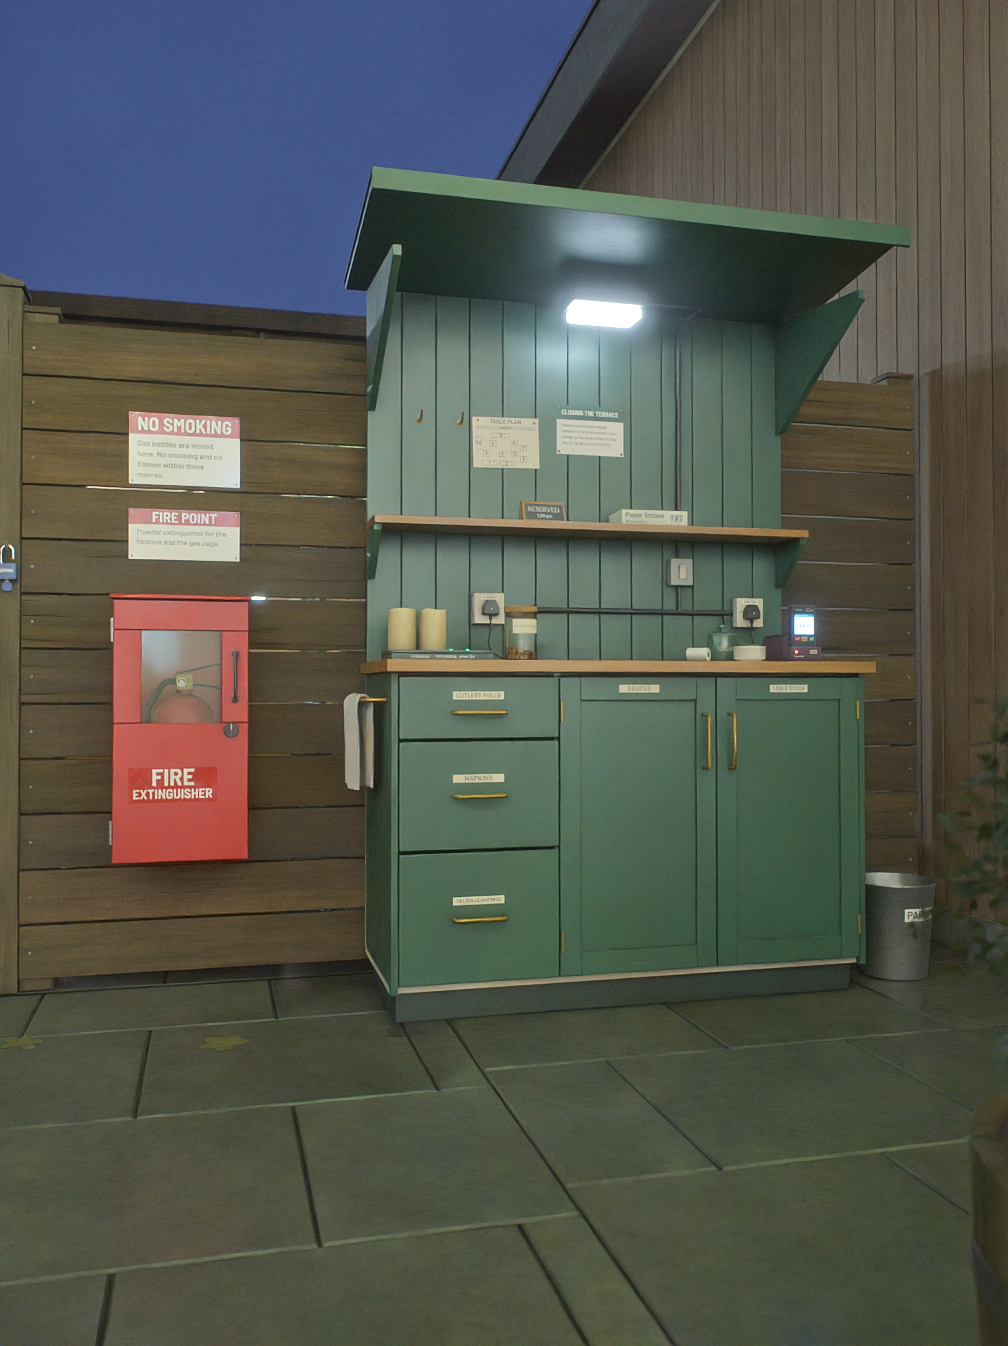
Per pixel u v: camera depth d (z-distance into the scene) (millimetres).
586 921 2910
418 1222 1774
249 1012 2923
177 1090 2358
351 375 3341
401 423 3284
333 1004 2998
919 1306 1533
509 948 2851
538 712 2880
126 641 2925
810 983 3113
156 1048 2634
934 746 3743
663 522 3313
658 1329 1479
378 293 3028
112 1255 1673
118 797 2914
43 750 3113
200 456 3224
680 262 3148
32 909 3098
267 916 3254
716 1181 1921
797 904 3059
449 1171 1961
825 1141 2091
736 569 3530
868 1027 2790
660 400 3476
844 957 3083
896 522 3784
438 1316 1511
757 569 3547
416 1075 2449
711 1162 2011
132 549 3174
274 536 3277
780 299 3399
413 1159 2011
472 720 2837
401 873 2786
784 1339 1455
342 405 3333
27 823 3100
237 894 3234
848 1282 1595
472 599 3306
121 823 2914
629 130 6521
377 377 3129
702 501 3505
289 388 3295
